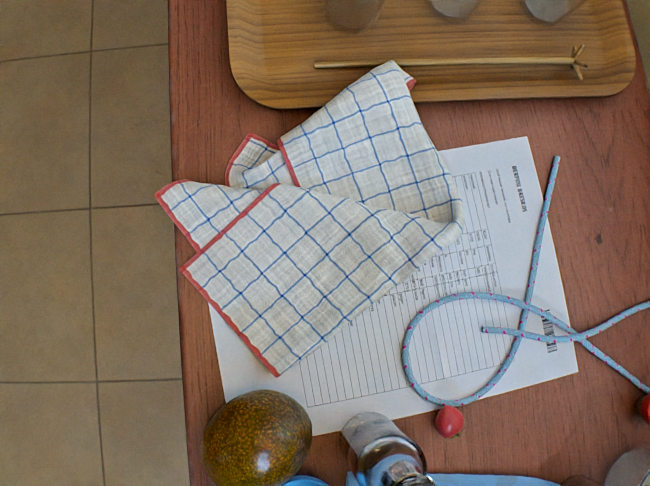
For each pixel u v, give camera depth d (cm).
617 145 50.5
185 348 47.5
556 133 50.8
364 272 47.5
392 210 48.2
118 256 136.9
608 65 51.4
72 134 142.6
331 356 47.3
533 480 44.3
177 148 50.6
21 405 130.2
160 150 141.7
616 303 47.8
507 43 52.1
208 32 52.7
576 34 52.4
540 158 50.3
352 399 46.6
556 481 44.9
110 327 133.8
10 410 130.0
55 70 145.9
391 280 47.2
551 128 50.8
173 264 136.5
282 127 50.9
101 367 132.0
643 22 54.2
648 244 48.7
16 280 135.9
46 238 137.8
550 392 46.4
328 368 47.1
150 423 129.6
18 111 143.9
